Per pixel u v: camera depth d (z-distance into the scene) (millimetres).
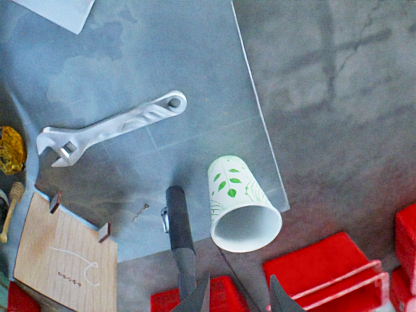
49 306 1433
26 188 365
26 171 357
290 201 1653
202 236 497
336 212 1801
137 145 404
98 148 386
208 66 398
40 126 346
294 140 1513
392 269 2317
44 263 298
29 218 325
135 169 416
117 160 402
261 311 2011
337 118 1544
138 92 380
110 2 330
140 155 411
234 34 394
